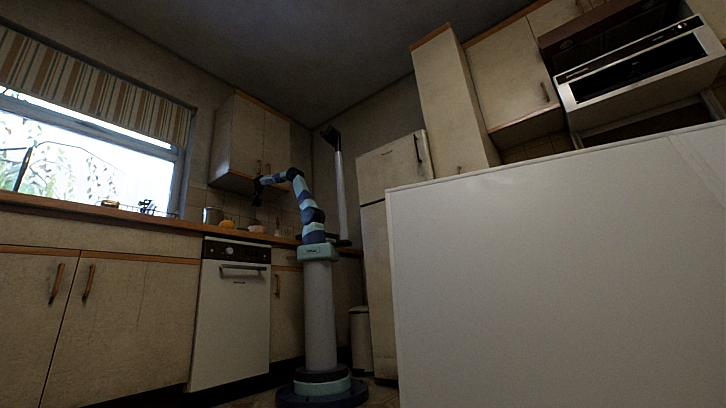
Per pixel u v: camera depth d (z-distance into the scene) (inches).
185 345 54.23
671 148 28.94
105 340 45.85
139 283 51.34
